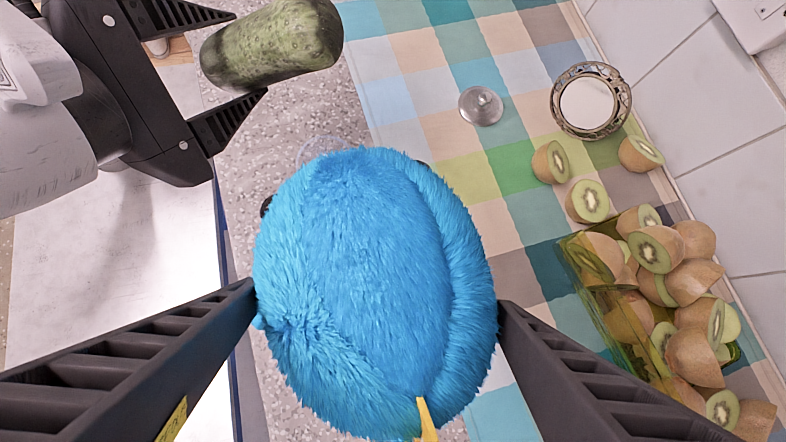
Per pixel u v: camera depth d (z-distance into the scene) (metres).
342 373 0.073
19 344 0.522
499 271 0.460
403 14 0.565
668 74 0.481
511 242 0.473
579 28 0.585
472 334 0.079
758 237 0.431
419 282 0.073
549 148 0.461
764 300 0.443
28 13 0.192
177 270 0.568
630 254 0.421
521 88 0.543
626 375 0.065
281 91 0.511
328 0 0.258
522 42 0.568
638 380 0.063
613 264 0.349
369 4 0.566
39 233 0.568
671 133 0.499
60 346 0.525
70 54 0.199
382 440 0.085
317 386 0.076
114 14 0.213
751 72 0.395
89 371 0.053
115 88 0.215
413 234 0.077
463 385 0.078
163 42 1.376
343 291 0.073
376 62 0.536
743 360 0.452
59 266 0.556
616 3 0.526
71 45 0.198
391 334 0.072
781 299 0.425
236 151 0.480
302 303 0.076
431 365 0.073
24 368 0.051
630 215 0.426
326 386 0.075
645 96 0.521
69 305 0.542
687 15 0.441
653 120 0.519
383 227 0.077
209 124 0.284
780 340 0.438
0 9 0.142
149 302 0.552
